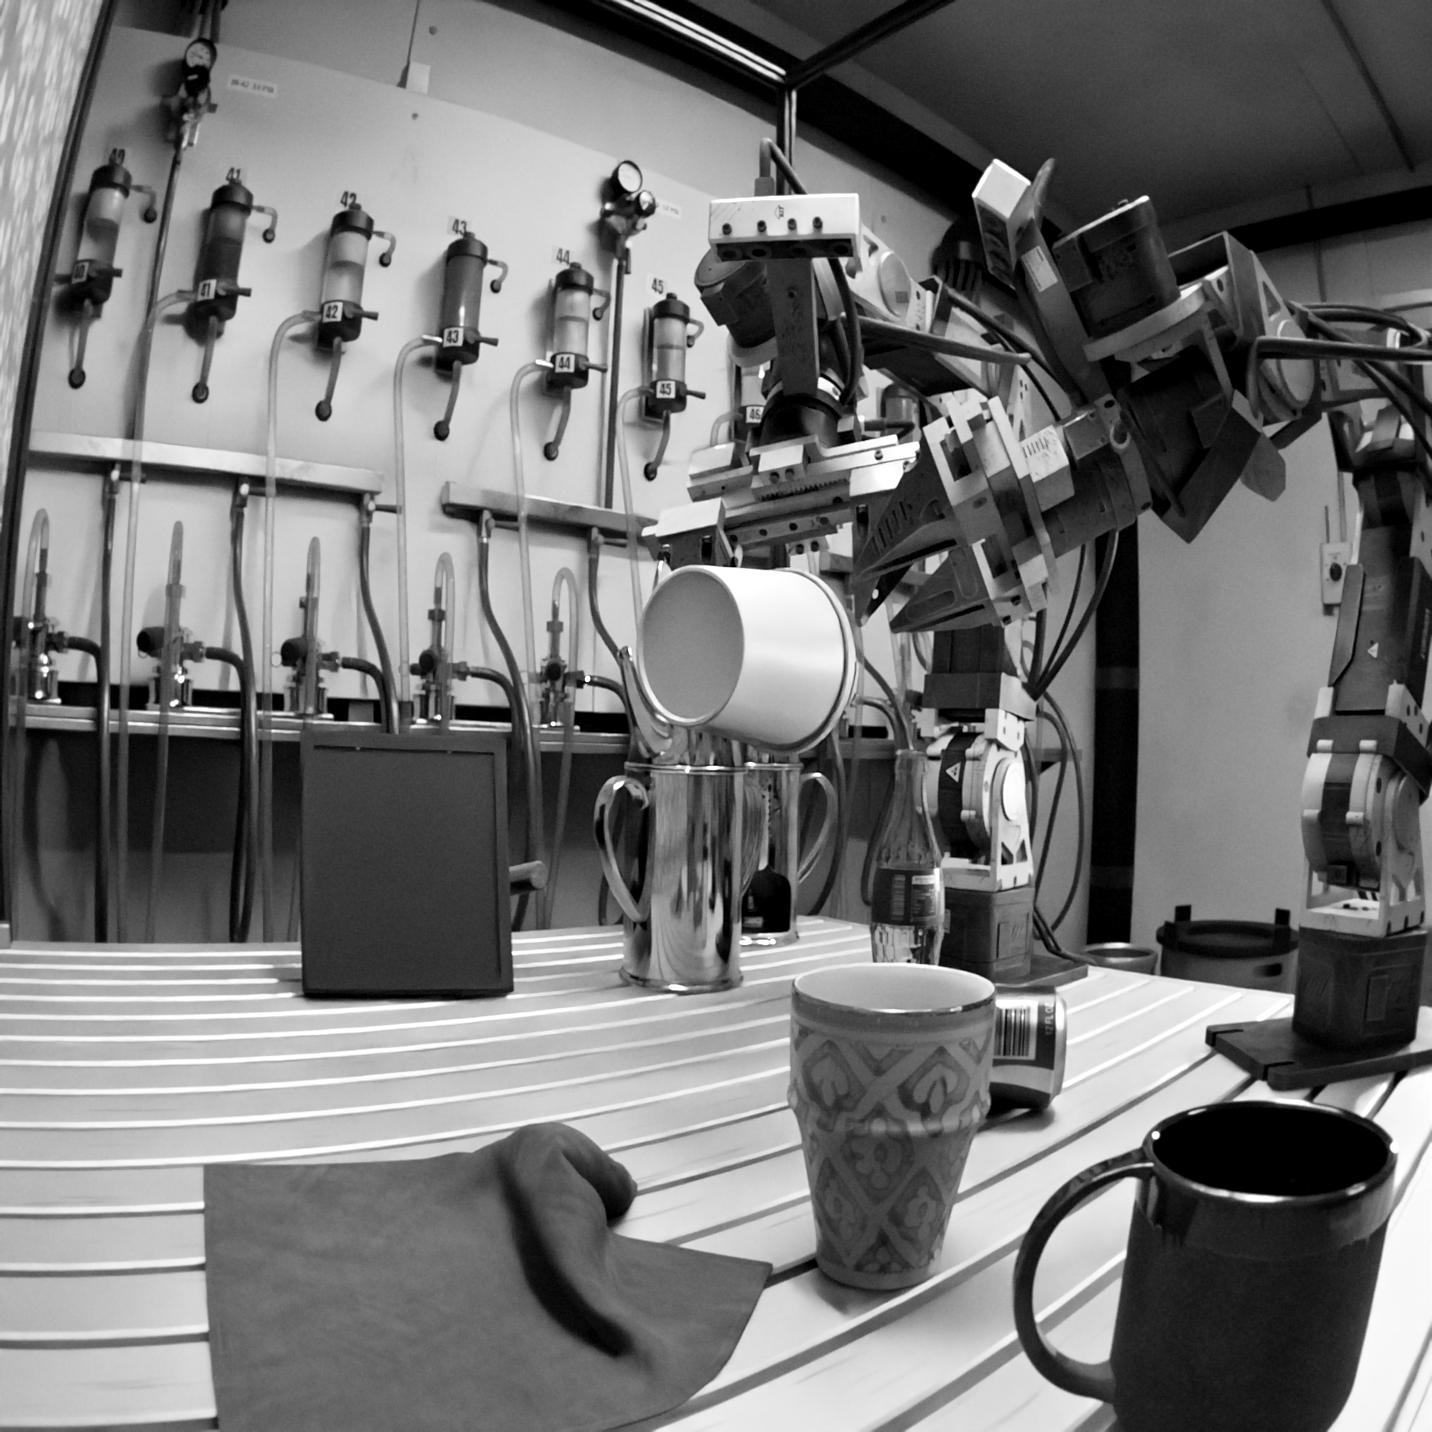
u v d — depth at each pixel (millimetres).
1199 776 2746
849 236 561
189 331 1237
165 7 1260
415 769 786
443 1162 453
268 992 719
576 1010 775
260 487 1315
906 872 672
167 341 1217
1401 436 615
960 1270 375
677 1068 639
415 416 1466
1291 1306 204
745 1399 286
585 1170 384
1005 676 841
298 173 1330
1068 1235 393
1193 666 2777
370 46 1506
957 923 851
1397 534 610
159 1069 513
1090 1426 266
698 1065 647
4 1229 291
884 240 2300
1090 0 1886
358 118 1386
